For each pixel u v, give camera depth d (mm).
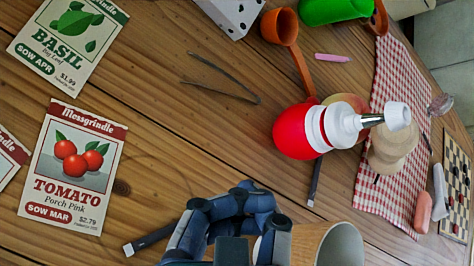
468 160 1040
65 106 328
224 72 447
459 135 1012
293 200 501
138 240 351
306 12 550
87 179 332
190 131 413
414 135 474
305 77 527
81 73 342
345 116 418
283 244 198
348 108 429
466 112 2368
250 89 478
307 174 525
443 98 807
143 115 383
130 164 364
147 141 379
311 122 433
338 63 616
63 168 319
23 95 306
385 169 566
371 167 587
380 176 653
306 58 561
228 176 437
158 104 393
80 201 324
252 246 445
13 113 298
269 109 495
